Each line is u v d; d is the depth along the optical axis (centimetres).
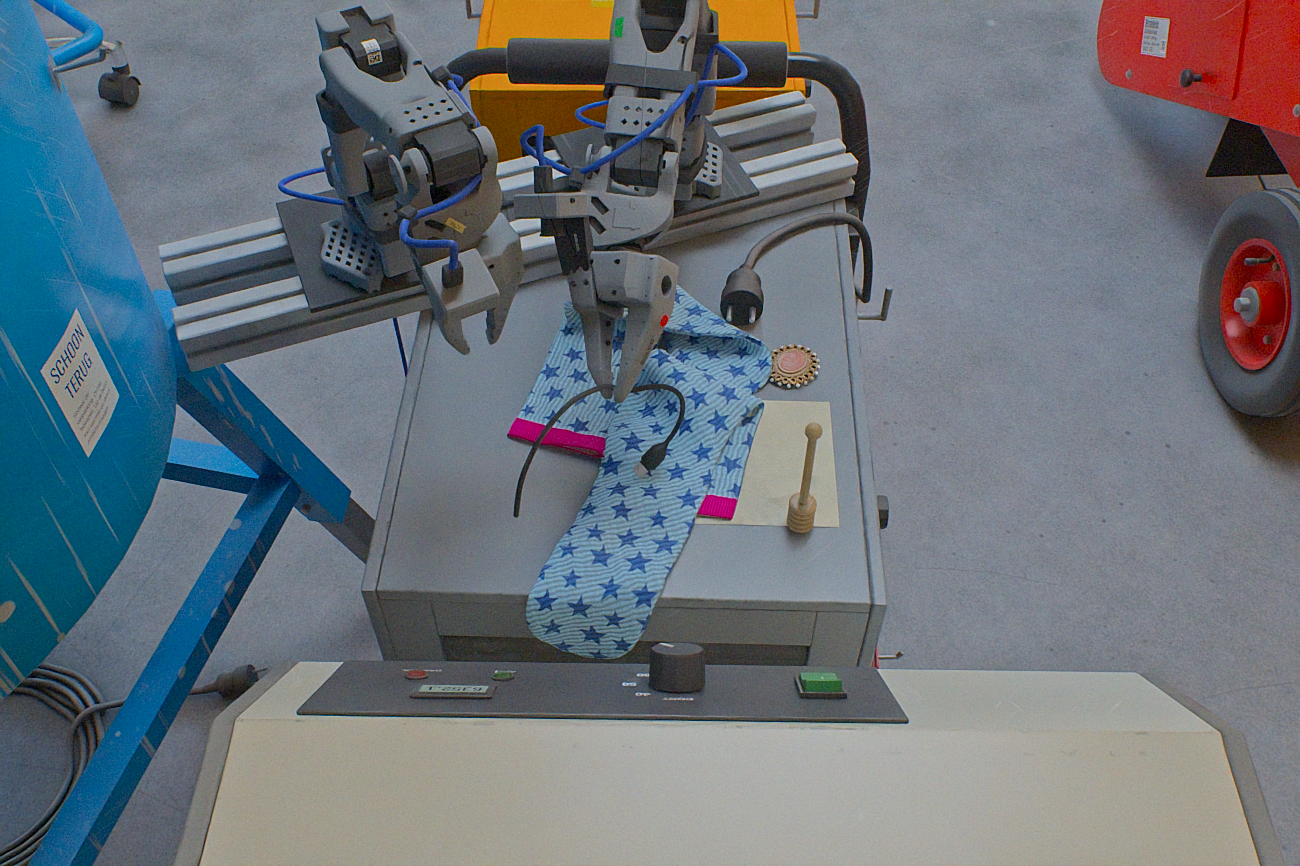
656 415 98.9
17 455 81.2
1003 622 164.8
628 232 84.4
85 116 238.7
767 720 60.7
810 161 115.8
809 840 56.4
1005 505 177.3
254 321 102.0
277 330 104.4
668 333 105.6
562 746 59.5
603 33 139.7
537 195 80.3
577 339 105.1
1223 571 169.8
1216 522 175.1
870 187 223.4
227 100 241.8
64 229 84.0
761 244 111.8
